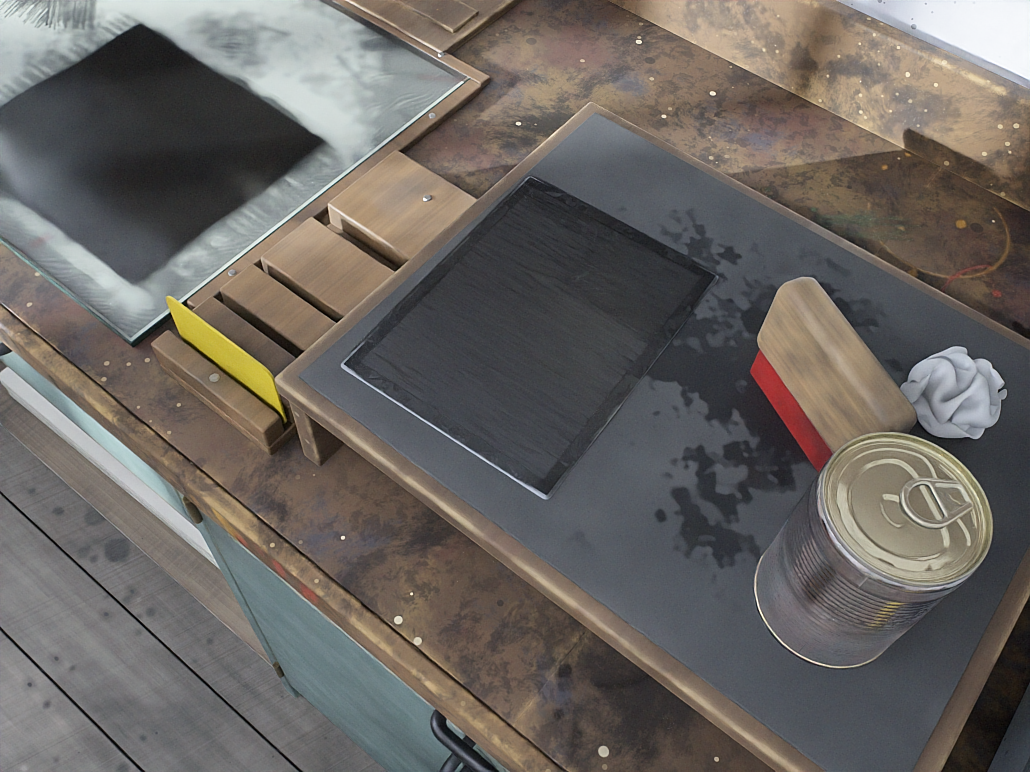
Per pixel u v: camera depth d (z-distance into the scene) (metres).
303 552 0.606
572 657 0.576
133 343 0.682
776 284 0.615
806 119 0.850
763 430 0.554
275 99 0.824
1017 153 0.769
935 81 0.774
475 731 0.561
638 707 0.561
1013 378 0.582
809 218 0.784
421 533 0.616
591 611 0.493
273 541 0.610
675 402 0.563
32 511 1.584
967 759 0.552
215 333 0.604
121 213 0.745
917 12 0.785
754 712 0.465
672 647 0.481
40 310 0.702
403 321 0.585
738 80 0.876
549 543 0.510
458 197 0.735
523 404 0.555
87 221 0.738
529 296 0.600
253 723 1.412
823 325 0.486
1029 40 0.744
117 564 1.539
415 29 0.882
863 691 0.473
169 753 1.385
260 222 0.745
